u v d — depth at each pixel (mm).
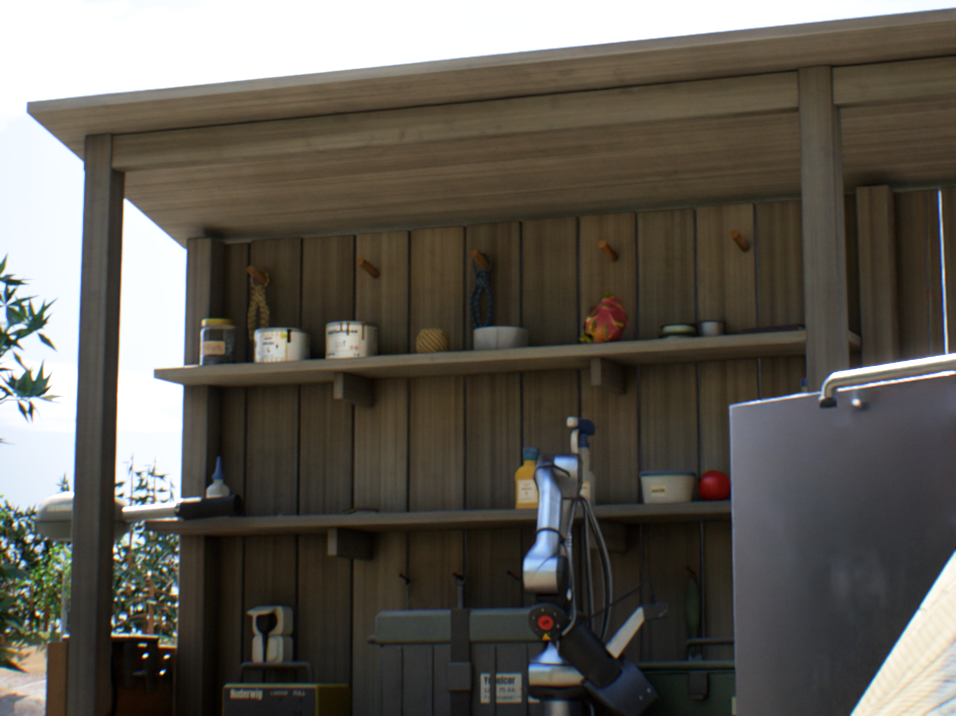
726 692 4127
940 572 3074
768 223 4645
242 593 4847
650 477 4459
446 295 4843
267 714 4501
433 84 4363
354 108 4474
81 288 4590
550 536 4121
